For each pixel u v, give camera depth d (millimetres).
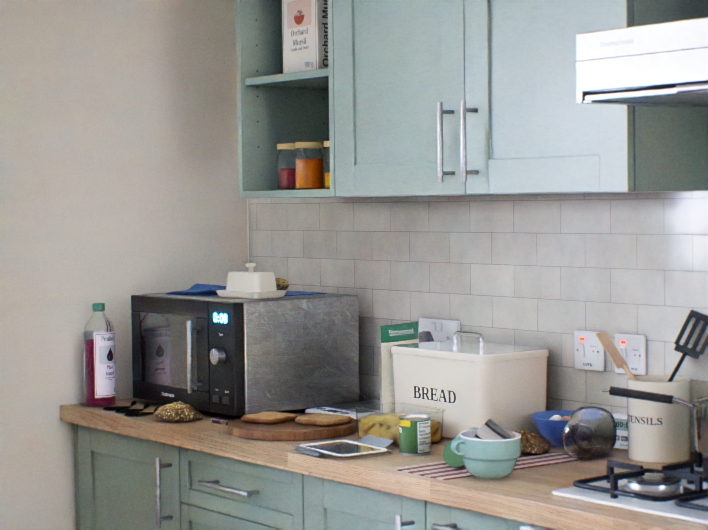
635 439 3100
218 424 3689
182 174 4324
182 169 4323
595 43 2745
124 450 3899
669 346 3232
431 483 2908
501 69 3148
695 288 3172
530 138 3089
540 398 3424
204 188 4370
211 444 3505
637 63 2670
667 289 3231
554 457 3144
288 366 3819
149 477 3822
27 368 4044
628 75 2687
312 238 4202
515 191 3117
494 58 3163
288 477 3342
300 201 4240
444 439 3412
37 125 4045
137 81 4227
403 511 3039
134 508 3886
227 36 4406
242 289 3864
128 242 4222
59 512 4111
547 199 3497
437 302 3806
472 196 3693
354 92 3525
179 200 4320
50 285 4079
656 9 2918
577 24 2978
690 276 3182
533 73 3076
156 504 3699
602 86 2735
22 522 4045
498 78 3156
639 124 2896
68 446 4123
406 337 3690
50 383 4086
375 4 3459
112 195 4188
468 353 3357
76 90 4113
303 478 3303
